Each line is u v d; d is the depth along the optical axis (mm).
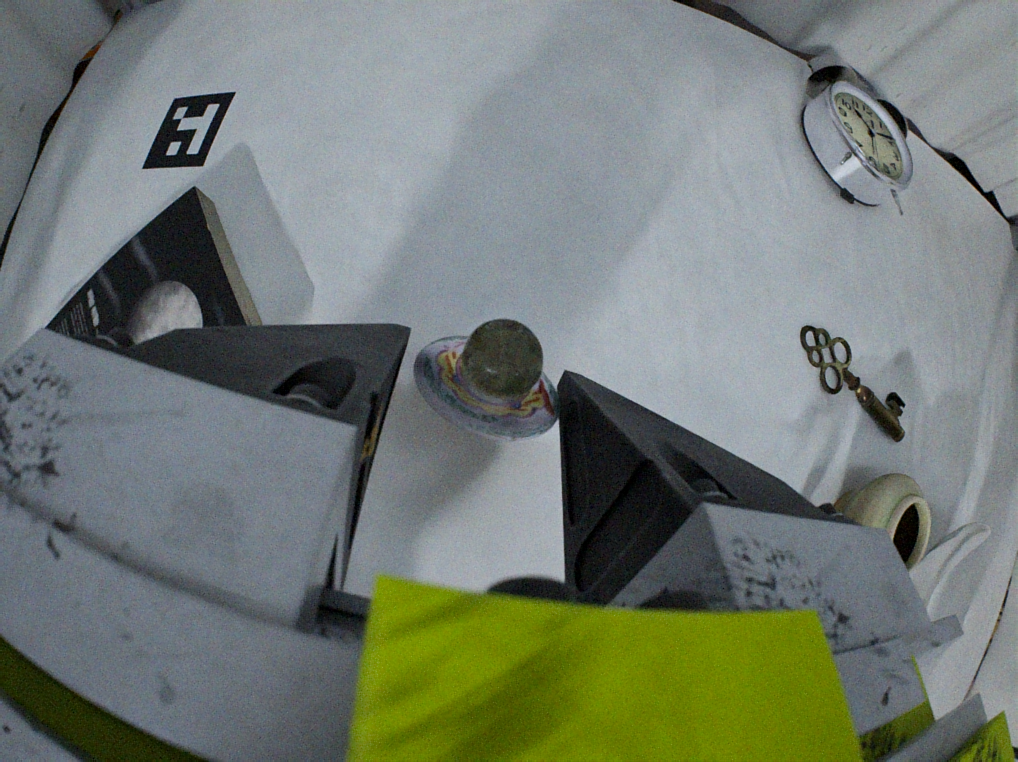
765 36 669
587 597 68
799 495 66
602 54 280
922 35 196
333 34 263
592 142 274
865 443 284
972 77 201
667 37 287
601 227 272
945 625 54
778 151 289
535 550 259
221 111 253
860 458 283
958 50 182
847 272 289
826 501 278
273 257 253
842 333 286
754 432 275
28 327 228
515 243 266
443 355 88
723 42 292
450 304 261
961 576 295
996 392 310
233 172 252
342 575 59
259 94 256
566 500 88
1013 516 311
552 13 279
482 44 272
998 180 295
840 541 50
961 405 300
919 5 165
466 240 264
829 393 275
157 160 246
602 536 71
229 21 256
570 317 267
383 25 267
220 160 252
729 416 273
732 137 285
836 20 244
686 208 278
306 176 257
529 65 274
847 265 290
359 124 262
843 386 284
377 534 251
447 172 265
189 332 53
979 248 318
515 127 270
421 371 93
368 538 251
